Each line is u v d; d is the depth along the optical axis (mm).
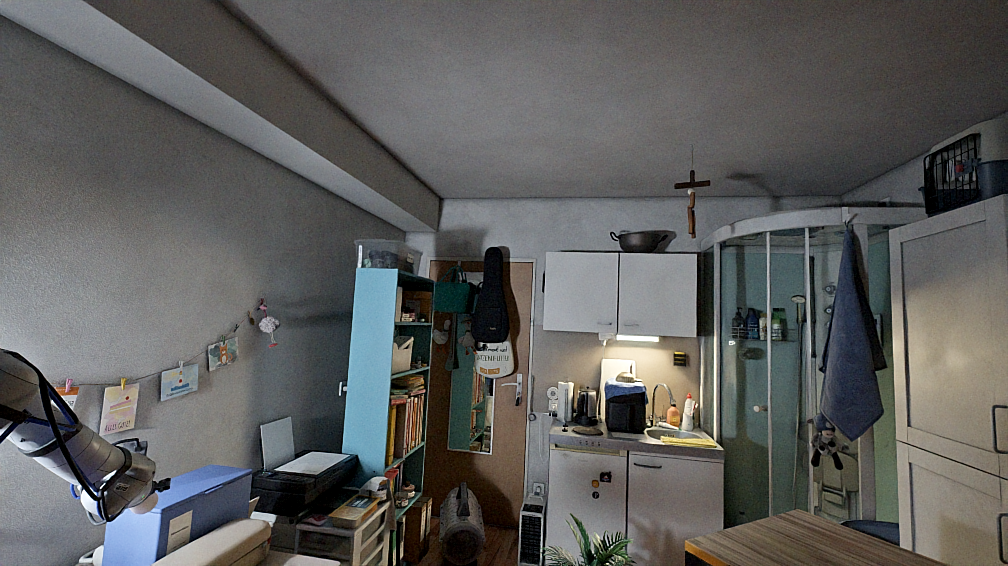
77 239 1280
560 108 2003
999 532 1225
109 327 1373
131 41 1187
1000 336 1276
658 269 2935
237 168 1856
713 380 3028
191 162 1640
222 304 1800
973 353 1372
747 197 3151
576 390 3229
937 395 1506
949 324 1465
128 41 1187
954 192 1647
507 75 1757
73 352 1278
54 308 1229
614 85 1792
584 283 3016
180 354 1618
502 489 3254
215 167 1746
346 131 2179
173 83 1398
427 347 2843
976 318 1365
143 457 811
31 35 1161
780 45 1498
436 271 3519
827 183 2808
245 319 1924
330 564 1333
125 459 763
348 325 2769
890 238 1750
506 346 3239
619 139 2301
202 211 1693
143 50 1226
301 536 1868
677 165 2623
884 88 1723
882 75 1640
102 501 744
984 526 1318
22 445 650
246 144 1881
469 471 3312
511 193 3344
